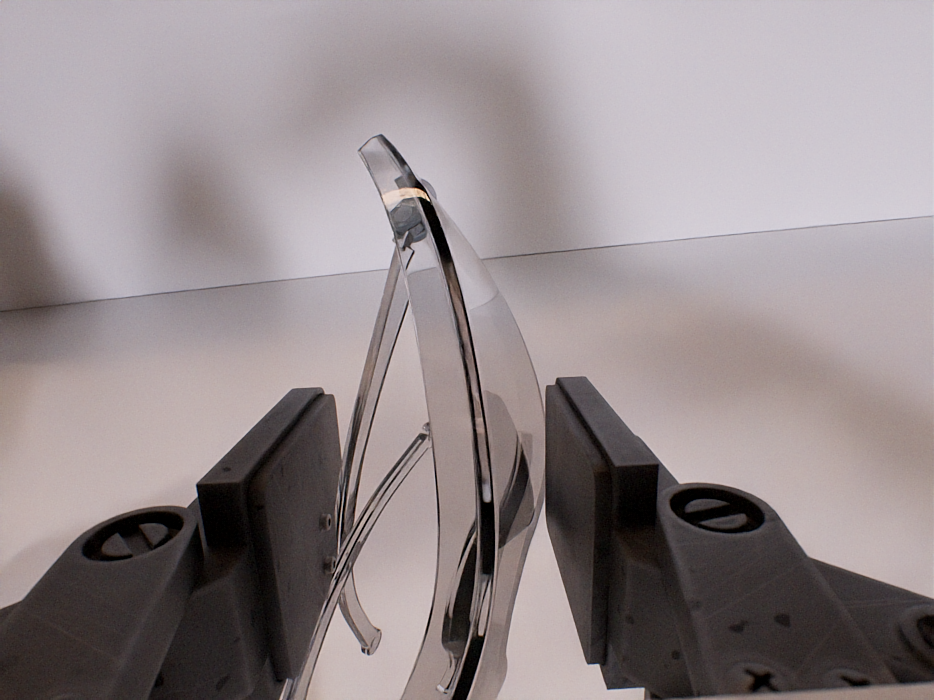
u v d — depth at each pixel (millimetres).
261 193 614
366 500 353
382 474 373
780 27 598
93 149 563
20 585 307
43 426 438
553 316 556
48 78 523
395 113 590
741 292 581
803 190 711
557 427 87
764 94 636
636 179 670
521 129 618
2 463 400
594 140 637
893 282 585
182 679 54
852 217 744
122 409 453
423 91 582
